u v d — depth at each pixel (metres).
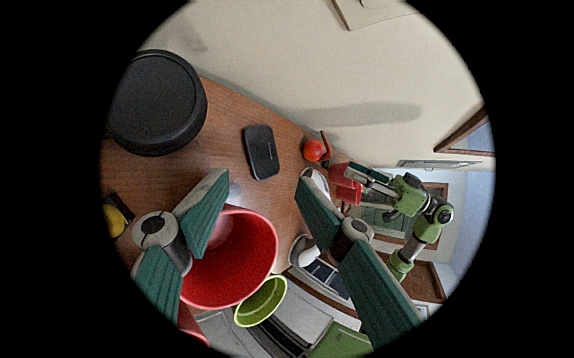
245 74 0.161
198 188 0.052
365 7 0.052
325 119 0.306
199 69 0.135
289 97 0.224
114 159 0.056
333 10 0.065
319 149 0.282
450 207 0.166
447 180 1.184
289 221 0.279
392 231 3.122
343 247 0.051
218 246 0.145
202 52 0.106
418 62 0.090
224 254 0.135
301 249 0.280
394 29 0.065
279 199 0.251
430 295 0.629
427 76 0.102
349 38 0.092
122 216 0.053
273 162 0.218
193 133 0.061
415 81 0.121
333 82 0.170
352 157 0.815
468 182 0.915
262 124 0.211
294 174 0.288
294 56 0.128
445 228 1.102
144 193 0.084
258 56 0.128
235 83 0.181
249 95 0.219
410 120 0.229
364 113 0.248
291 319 0.688
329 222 0.056
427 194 0.203
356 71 0.139
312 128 0.377
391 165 0.993
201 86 0.055
